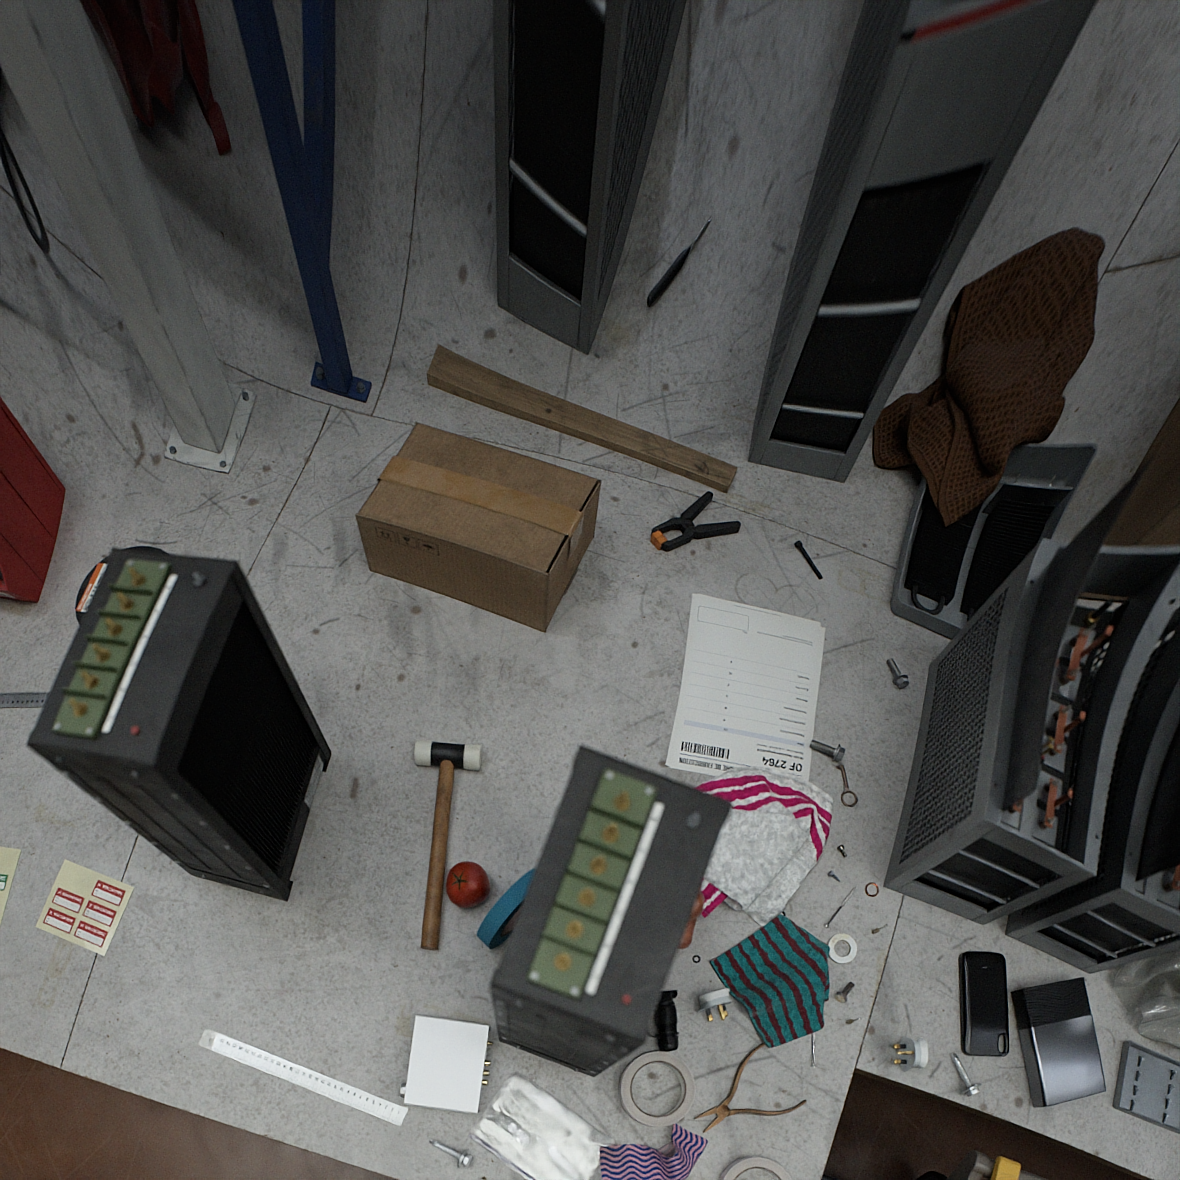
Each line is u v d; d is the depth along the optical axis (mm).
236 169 1236
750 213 1229
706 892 1169
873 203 980
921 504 1213
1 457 1122
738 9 1232
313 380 1225
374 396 1229
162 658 743
